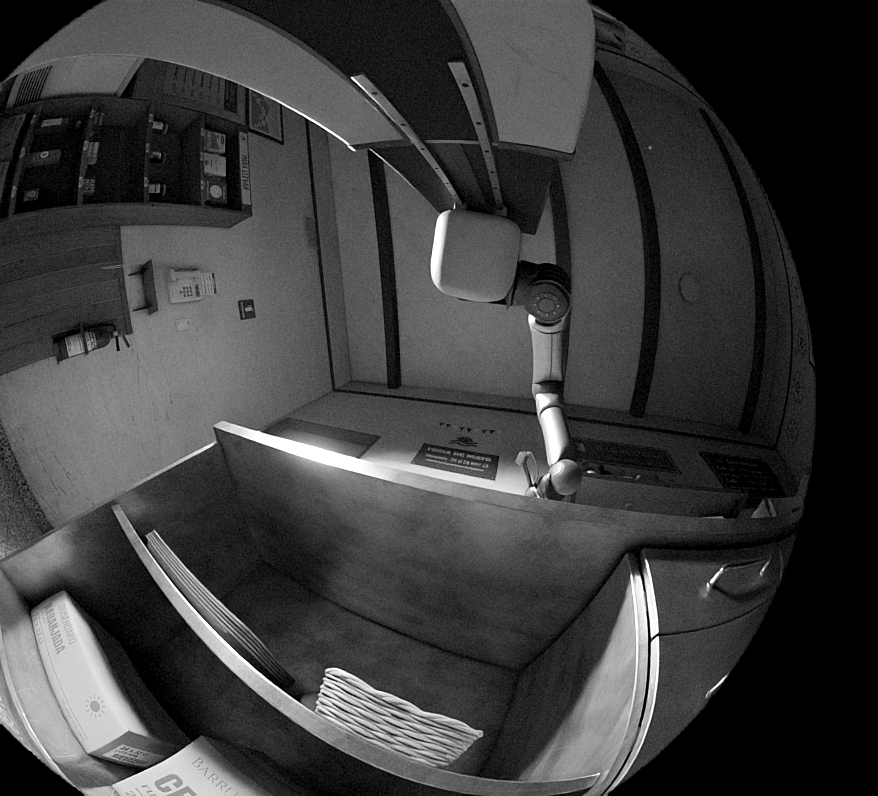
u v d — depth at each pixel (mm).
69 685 143
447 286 443
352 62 99
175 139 1105
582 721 106
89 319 1048
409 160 280
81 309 998
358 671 544
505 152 194
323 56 92
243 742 322
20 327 721
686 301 1086
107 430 1214
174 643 584
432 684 476
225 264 1731
